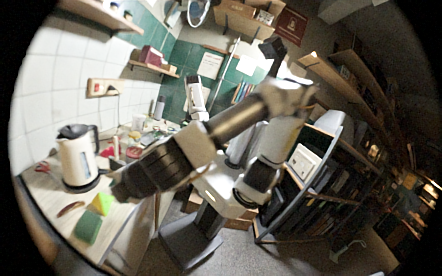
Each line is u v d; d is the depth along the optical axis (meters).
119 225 0.253
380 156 1.473
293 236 1.271
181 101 1.214
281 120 0.290
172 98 1.202
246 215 1.219
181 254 0.642
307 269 0.836
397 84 0.705
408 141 1.051
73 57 0.219
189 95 0.570
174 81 1.143
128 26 0.318
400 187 1.475
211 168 0.522
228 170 0.559
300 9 0.818
